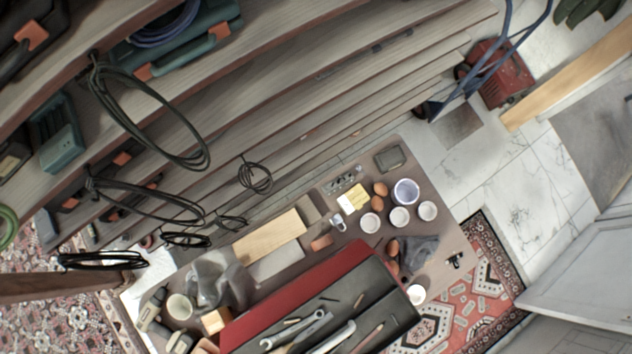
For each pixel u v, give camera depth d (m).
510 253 1.833
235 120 0.608
